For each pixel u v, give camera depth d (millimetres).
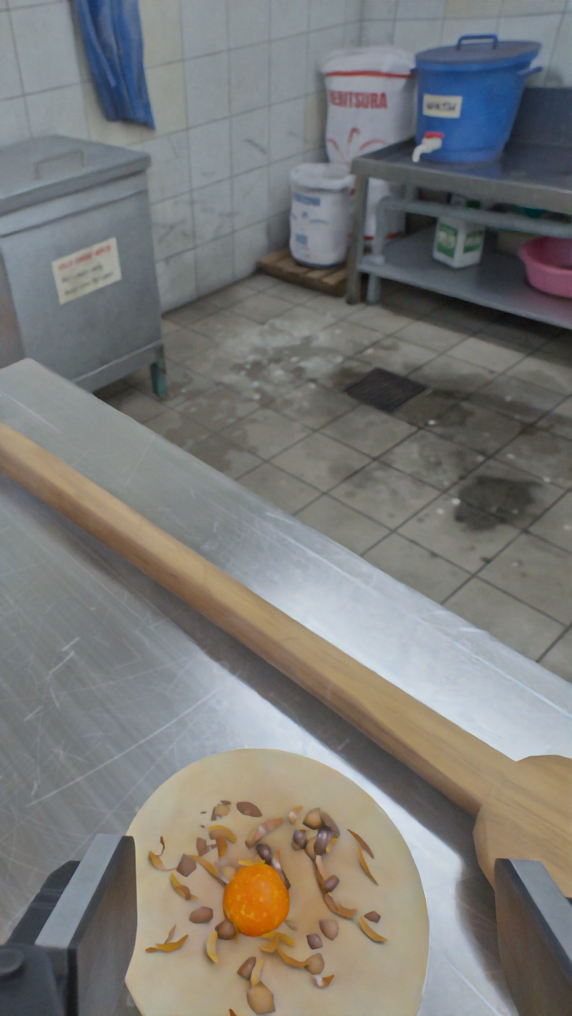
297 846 258
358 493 1748
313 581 408
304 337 2436
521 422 1925
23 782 325
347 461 1855
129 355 2047
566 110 2301
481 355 2229
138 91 2205
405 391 2105
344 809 267
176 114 2361
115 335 1986
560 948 101
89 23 1964
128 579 422
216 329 2547
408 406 2037
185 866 253
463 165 2271
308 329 2481
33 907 119
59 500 453
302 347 2380
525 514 1637
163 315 2682
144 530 413
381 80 2465
